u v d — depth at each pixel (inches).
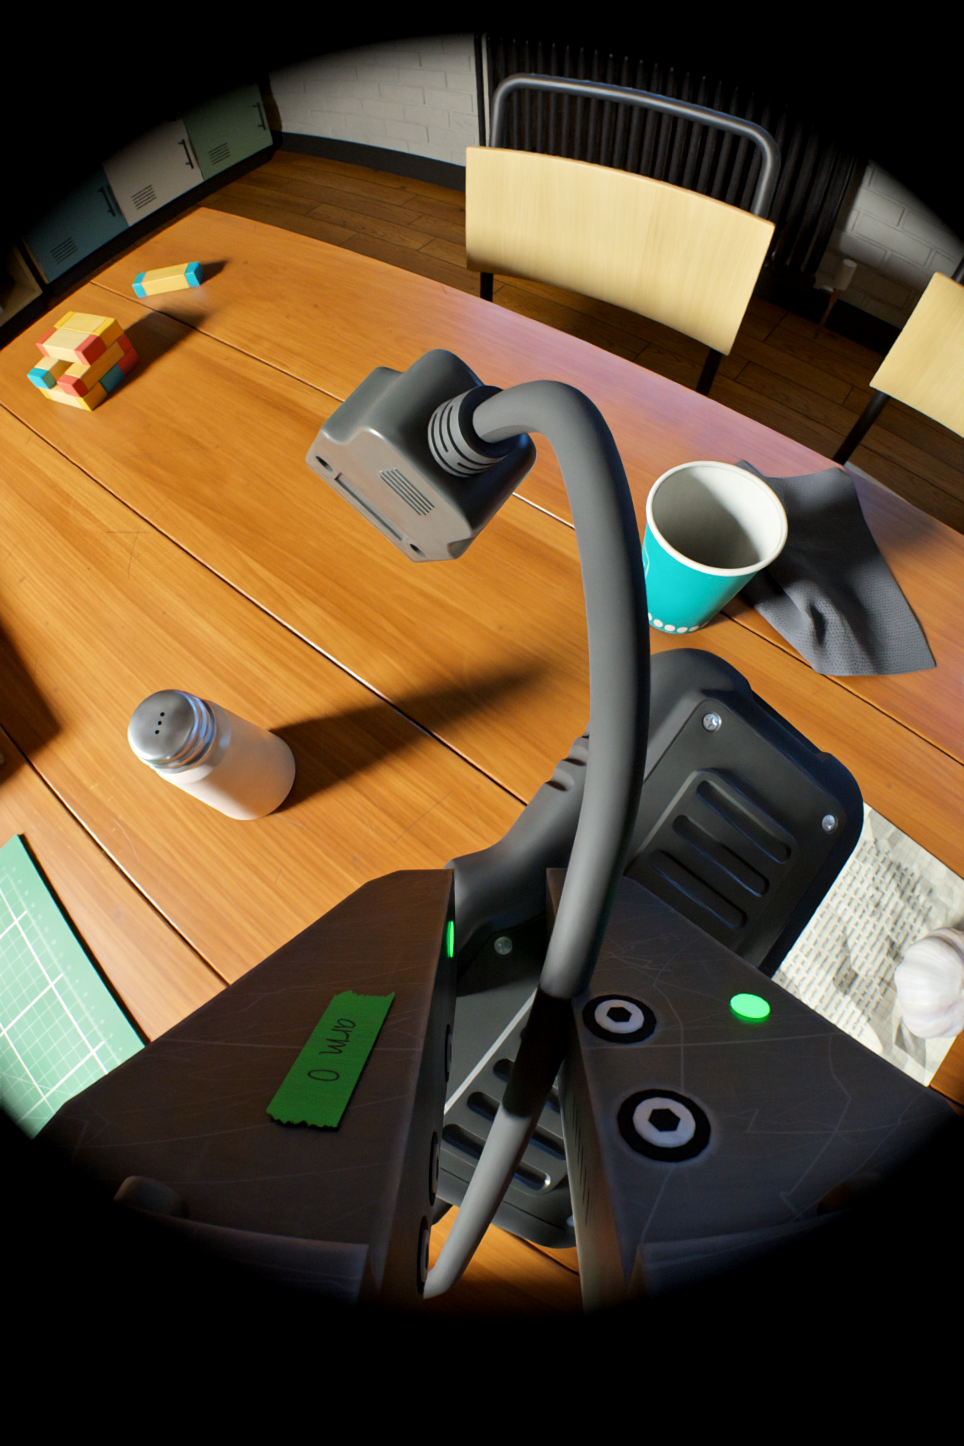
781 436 17.69
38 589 16.55
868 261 53.95
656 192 24.08
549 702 14.41
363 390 4.12
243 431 18.68
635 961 2.82
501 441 3.23
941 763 13.33
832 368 60.01
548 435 2.28
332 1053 2.16
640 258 27.02
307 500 17.32
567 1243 4.15
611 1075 2.04
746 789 4.39
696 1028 2.29
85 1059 11.31
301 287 21.95
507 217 28.20
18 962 12.15
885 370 25.71
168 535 17.09
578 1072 2.27
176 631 15.69
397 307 21.01
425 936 3.09
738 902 4.29
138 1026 11.72
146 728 9.95
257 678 15.01
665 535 14.69
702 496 13.56
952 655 14.46
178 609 15.97
